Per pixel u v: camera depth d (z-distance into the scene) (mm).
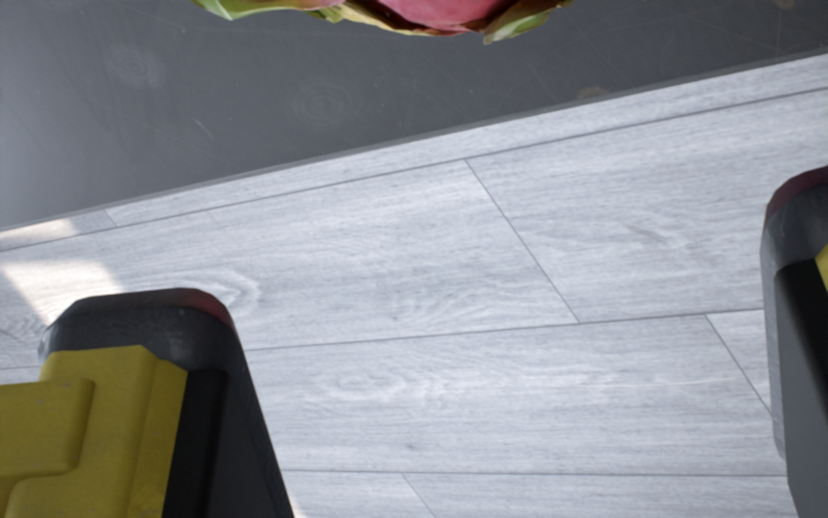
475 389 2099
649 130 1616
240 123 389
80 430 121
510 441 2131
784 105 1493
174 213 2250
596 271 1805
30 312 2737
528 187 1780
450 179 1849
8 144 462
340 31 345
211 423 122
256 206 2118
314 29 350
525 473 2160
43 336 129
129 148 425
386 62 343
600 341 1883
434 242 1945
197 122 399
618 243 1753
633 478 2023
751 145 1549
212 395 124
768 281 125
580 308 1864
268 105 377
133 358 125
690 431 1894
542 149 1726
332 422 2373
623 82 307
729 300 1709
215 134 398
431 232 1935
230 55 373
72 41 408
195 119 399
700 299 1735
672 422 1903
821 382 115
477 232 1884
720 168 1593
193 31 376
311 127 373
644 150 1638
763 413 1796
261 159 393
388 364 2181
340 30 345
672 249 1709
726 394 1812
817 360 116
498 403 2089
